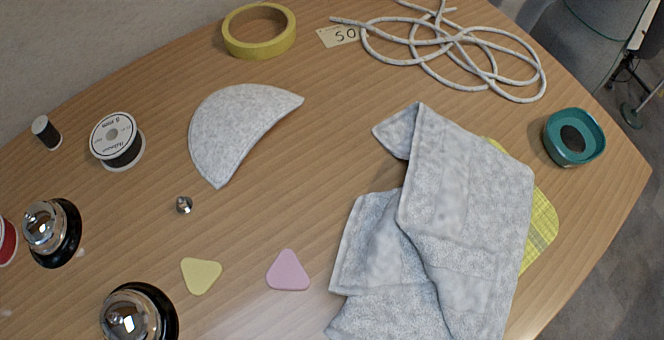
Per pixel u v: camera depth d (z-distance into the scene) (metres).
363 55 0.461
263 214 0.356
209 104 0.396
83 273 0.312
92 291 0.305
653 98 1.755
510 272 0.310
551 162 0.397
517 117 0.427
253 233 0.346
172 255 0.330
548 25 0.617
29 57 0.339
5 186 0.351
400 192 0.340
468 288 0.296
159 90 0.426
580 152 0.391
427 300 0.307
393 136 0.399
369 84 0.438
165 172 0.372
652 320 1.086
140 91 0.425
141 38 0.446
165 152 0.384
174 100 0.418
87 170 0.369
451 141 0.377
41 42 0.338
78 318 0.289
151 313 0.276
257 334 0.301
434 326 0.298
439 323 0.299
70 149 0.381
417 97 0.432
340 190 0.371
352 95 0.429
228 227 0.347
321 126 0.406
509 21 0.524
